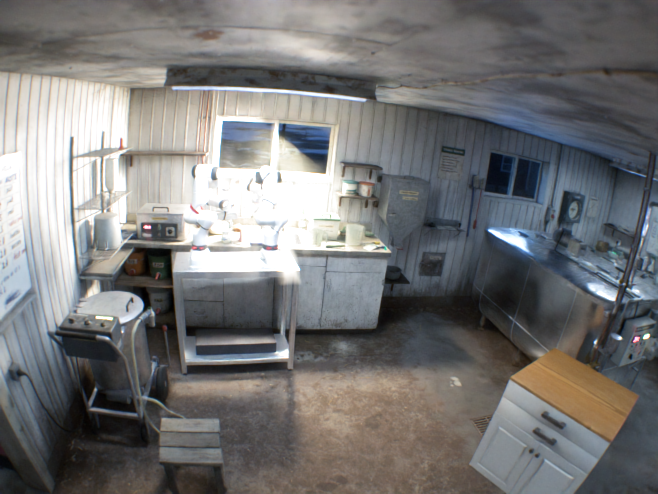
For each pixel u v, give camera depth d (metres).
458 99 2.255
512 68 1.017
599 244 4.732
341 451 2.320
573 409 1.673
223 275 2.658
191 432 1.806
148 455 1.958
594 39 0.522
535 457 1.772
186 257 2.790
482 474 2.134
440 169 4.026
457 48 0.942
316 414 2.653
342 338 3.725
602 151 3.349
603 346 2.293
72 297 2.206
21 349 1.436
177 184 3.508
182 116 3.293
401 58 1.248
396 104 3.694
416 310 4.479
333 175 3.813
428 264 4.376
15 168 1.338
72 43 0.881
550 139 4.047
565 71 0.842
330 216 3.592
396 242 3.940
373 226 4.099
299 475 2.075
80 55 1.111
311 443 2.362
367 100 3.624
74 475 1.579
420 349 3.666
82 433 1.930
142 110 3.169
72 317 1.710
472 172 4.126
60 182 1.935
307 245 3.423
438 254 4.362
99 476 1.657
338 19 0.828
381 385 3.071
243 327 3.481
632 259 2.054
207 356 2.892
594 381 1.918
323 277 3.475
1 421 1.149
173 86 1.802
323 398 2.839
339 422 2.597
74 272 2.250
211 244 3.161
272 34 1.042
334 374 3.155
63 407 1.857
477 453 2.179
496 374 3.315
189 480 1.863
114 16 0.692
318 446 2.343
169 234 3.068
